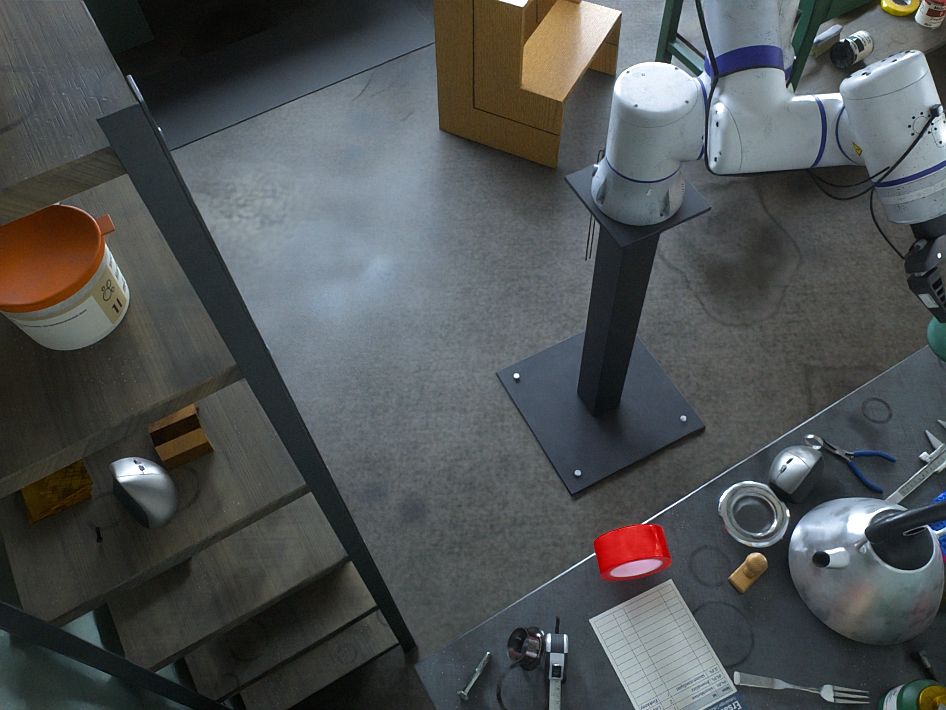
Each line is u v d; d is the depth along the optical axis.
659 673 1.187
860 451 1.353
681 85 1.496
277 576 1.428
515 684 1.188
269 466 1.171
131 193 1.005
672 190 1.651
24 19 0.679
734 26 1.074
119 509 1.144
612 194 1.662
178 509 1.141
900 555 1.083
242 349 0.840
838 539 1.153
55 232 0.843
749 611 1.231
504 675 1.195
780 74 1.077
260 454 1.182
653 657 1.200
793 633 1.211
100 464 1.182
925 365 1.446
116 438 0.848
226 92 3.394
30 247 0.833
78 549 1.114
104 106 0.617
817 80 3.017
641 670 1.191
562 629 1.227
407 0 3.683
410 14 3.628
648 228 1.683
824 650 1.196
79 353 0.880
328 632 1.723
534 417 2.521
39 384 0.861
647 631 1.220
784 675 1.180
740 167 1.094
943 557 1.257
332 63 3.468
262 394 0.920
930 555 1.091
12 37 0.667
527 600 1.252
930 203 0.977
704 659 1.195
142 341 0.886
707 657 1.197
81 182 0.601
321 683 2.026
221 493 1.151
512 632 1.198
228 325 0.801
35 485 1.155
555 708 1.161
